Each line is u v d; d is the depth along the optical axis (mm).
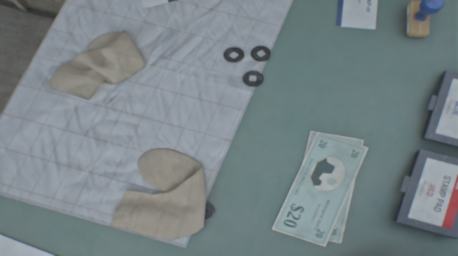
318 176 579
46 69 617
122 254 559
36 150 590
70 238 563
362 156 585
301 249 559
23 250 558
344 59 620
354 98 606
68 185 579
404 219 553
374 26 630
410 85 610
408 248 559
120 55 591
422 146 590
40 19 1422
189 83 611
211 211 568
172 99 606
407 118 599
